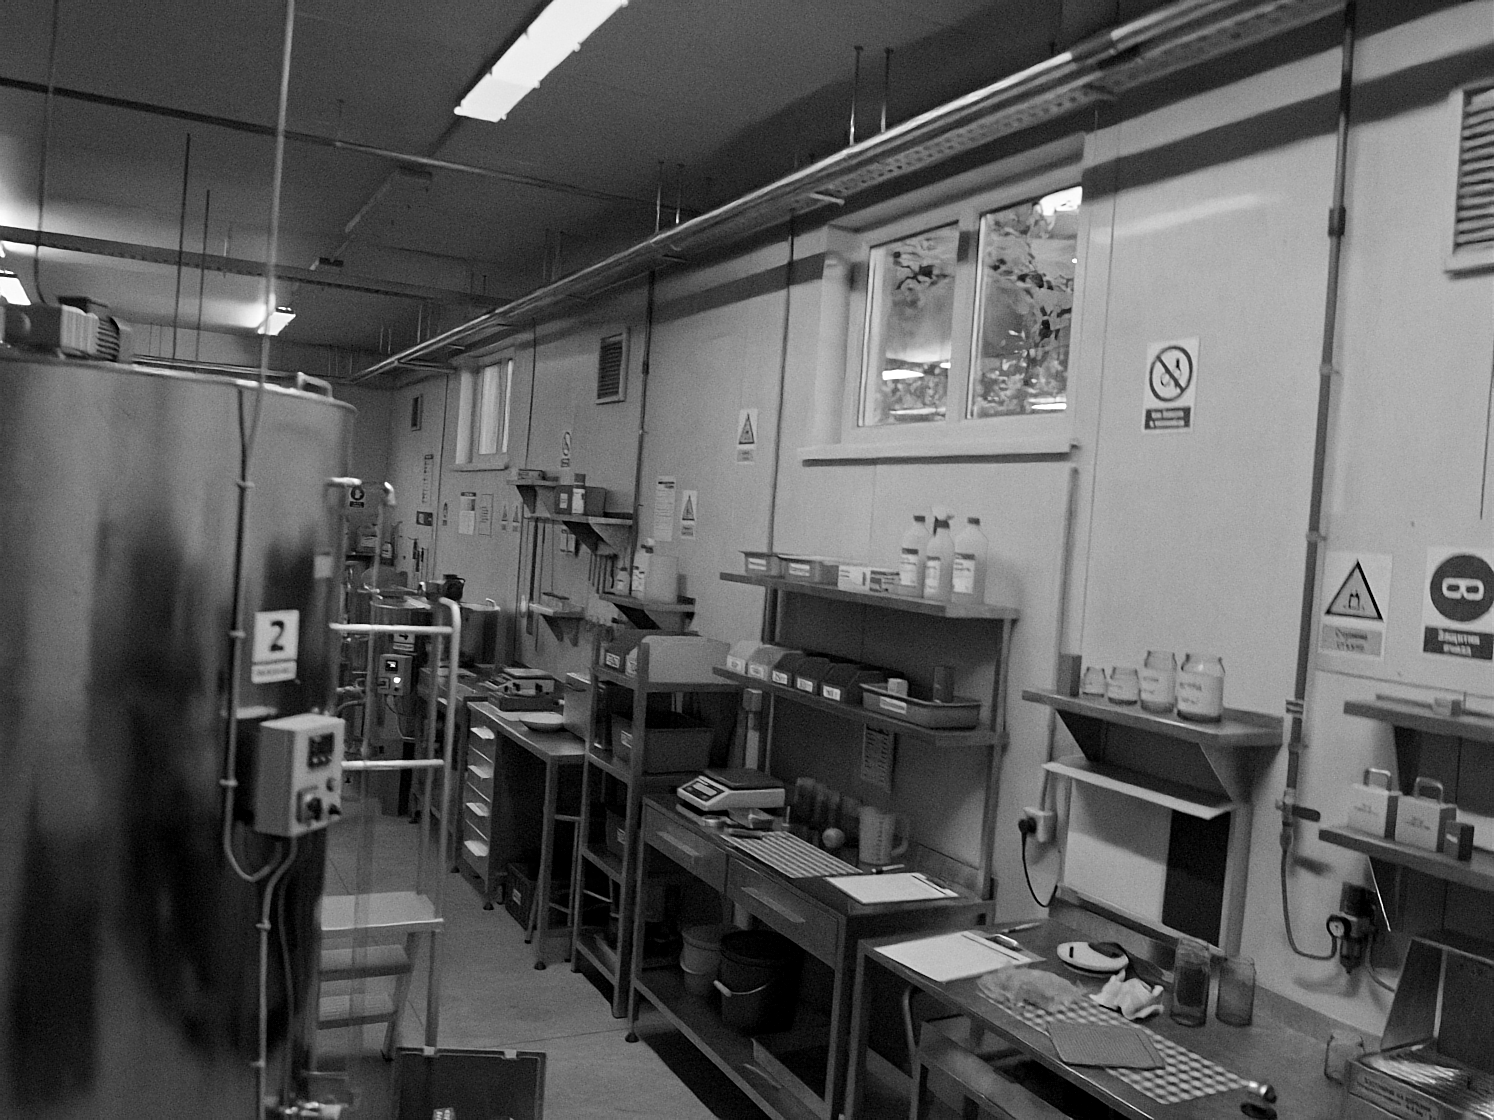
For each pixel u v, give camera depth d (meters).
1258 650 2.571
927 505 3.660
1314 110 2.505
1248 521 2.611
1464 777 2.154
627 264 4.938
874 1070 3.569
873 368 4.395
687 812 4.015
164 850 2.289
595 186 4.933
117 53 3.721
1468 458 2.179
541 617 6.881
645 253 4.761
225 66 3.788
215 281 7.787
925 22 3.121
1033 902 3.153
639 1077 3.955
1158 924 2.704
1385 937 2.272
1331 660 2.409
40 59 3.809
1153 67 2.734
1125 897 2.801
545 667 6.774
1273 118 2.597
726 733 4.765
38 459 2.106
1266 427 2.581
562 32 3.242
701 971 4.076
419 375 10.080
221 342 10.399
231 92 4.037
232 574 2.370
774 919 3.362
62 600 2.140
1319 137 2.491
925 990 2.570
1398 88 2.333
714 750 4.851
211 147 4.711
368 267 6.986
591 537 6.110
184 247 6.735
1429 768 2.215
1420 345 2.273
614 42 3.404
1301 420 2.503
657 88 3.751
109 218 6.101
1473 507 2.166
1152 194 2.905
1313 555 2.411
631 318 5.887
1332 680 2.408
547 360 7.026
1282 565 2.528
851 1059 2.806
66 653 2.149
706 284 5.142
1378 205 2.364
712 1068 4.061
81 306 2.803
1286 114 2.567
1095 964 2.657
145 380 2.203
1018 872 3.212
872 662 3.881
